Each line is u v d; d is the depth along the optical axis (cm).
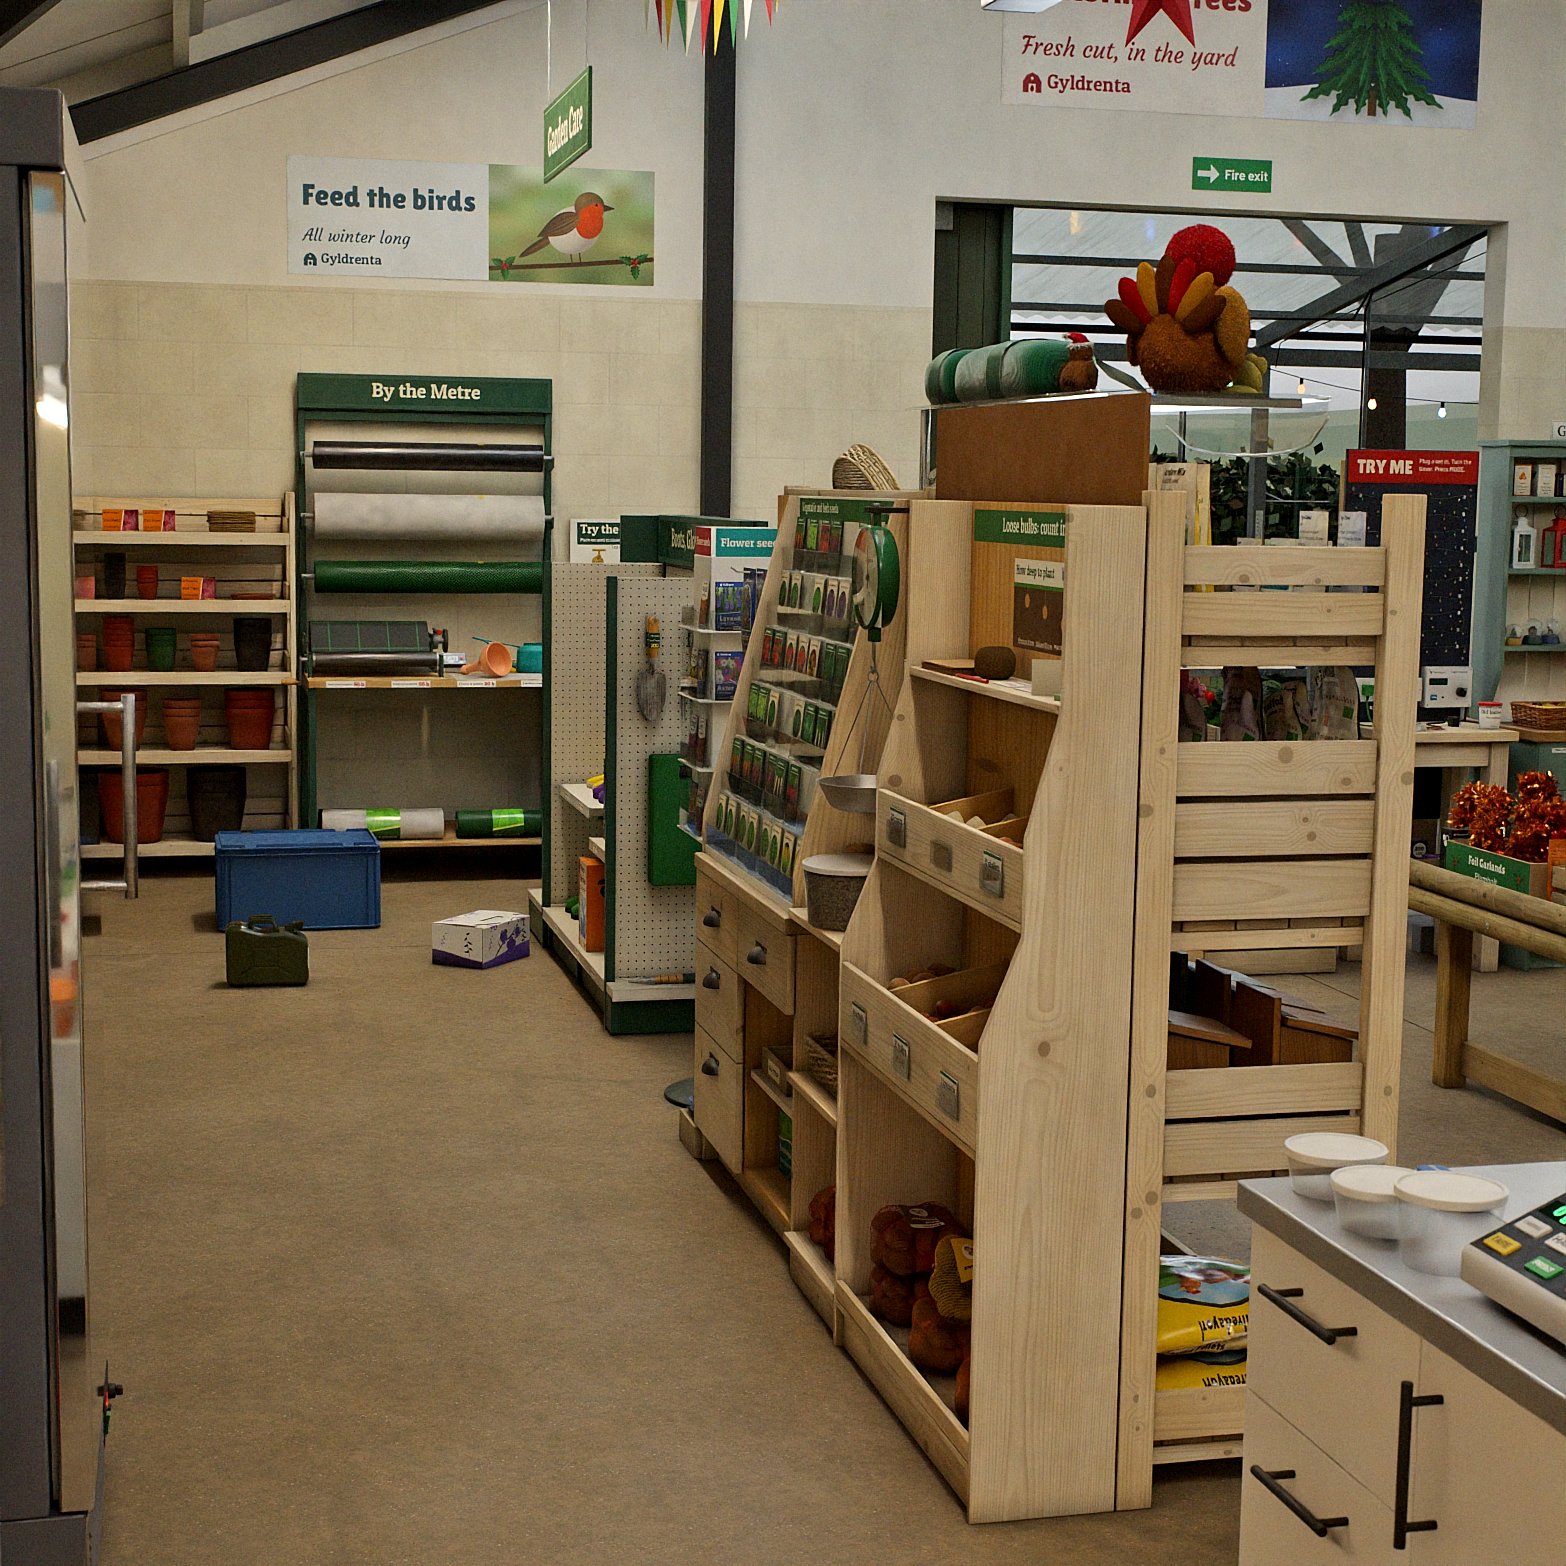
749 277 1099.9
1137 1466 405.7
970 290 1153.8
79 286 360.7
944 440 488.8
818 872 486.9
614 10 1071.2
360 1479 414.4
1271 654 397.3
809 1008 517.9
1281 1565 274.6
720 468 1097.4
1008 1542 393.4
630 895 754.9
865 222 1109.4
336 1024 759.6
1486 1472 230.6
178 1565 380.6
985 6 669.1
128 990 805.2
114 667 1020.6
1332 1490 262.0
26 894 331.4
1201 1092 401.3
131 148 1030.6
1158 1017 396.5
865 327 1115.5
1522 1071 666.3
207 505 1052.6
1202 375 424.9
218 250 1044.1
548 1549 388.3
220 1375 461.4
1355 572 396.4
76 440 341.7
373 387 1058.5
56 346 323.8
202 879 1029.4
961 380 481.4
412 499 1053.0
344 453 1044.0
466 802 1098.8
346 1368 466.0
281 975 814.2
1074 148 1128.5
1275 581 393.2
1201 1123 402.7
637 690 747.4
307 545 1068.2
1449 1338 233.0
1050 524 425.1
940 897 475.5
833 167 1102.8
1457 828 686.9
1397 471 877.6
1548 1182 280.5
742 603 612.0
